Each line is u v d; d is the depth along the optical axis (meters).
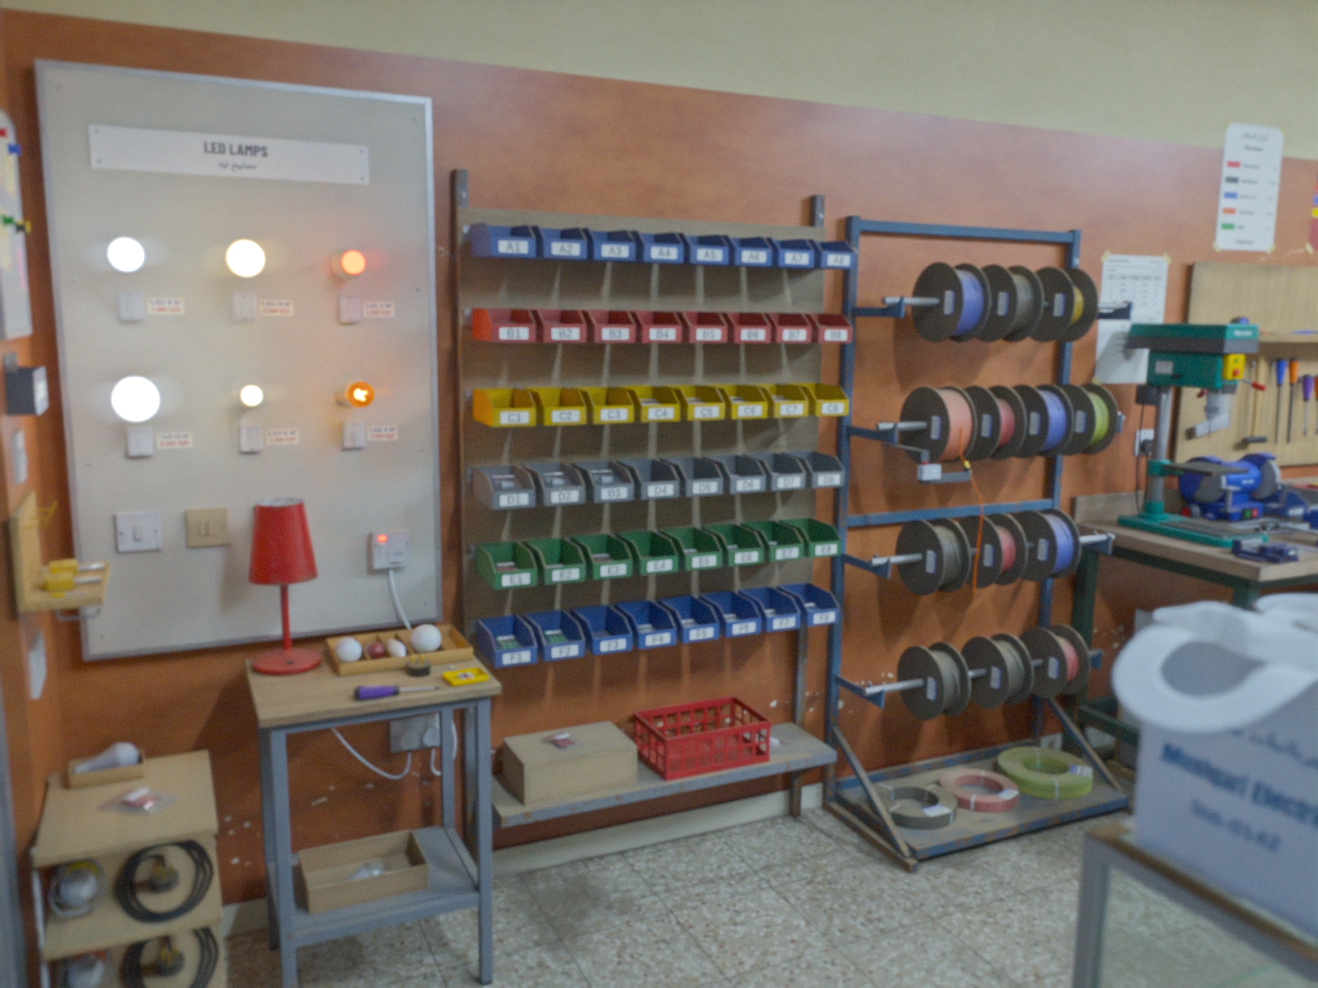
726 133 2.833
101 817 1.891
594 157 2.688
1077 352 3.495
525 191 2.626
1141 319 3.594
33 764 1.872
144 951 2.068
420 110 2.448
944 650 3.150
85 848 1.783
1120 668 1.096
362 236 2.437
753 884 2.873
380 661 2.367
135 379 2.166
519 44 2.563
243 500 2.418
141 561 2.347
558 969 2.489
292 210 2.365
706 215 2.846
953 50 3.099
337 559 2.529
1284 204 3.808
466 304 2.562
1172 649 1.172
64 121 2.155
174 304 2.293
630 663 2.964
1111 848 1.229
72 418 2.246
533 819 2.637
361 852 2.505
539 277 2.629
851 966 2.517
